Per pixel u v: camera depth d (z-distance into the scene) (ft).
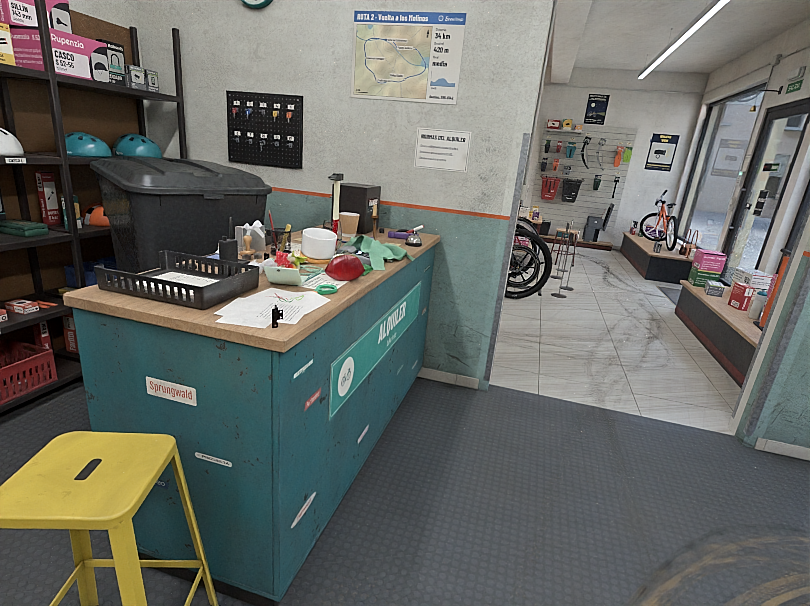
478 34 7.466
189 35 8.822
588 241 27.086
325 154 8.762
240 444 3.891
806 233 7.390
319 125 8.631
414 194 8.514
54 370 7.484
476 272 8.618
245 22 8.453
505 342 11.857
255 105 8.802
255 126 8.926
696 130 24.764
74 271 8.201
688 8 15.261
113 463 3.263
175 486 4.274
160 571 4.826
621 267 22.708
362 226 7.863
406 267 6.774
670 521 6.223
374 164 8.558
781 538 6.112
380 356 6.208
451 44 7.609
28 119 7.421
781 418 7.887
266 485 3.946
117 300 3.863
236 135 9.091
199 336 3.672
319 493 4.880
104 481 3.091
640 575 5.339
